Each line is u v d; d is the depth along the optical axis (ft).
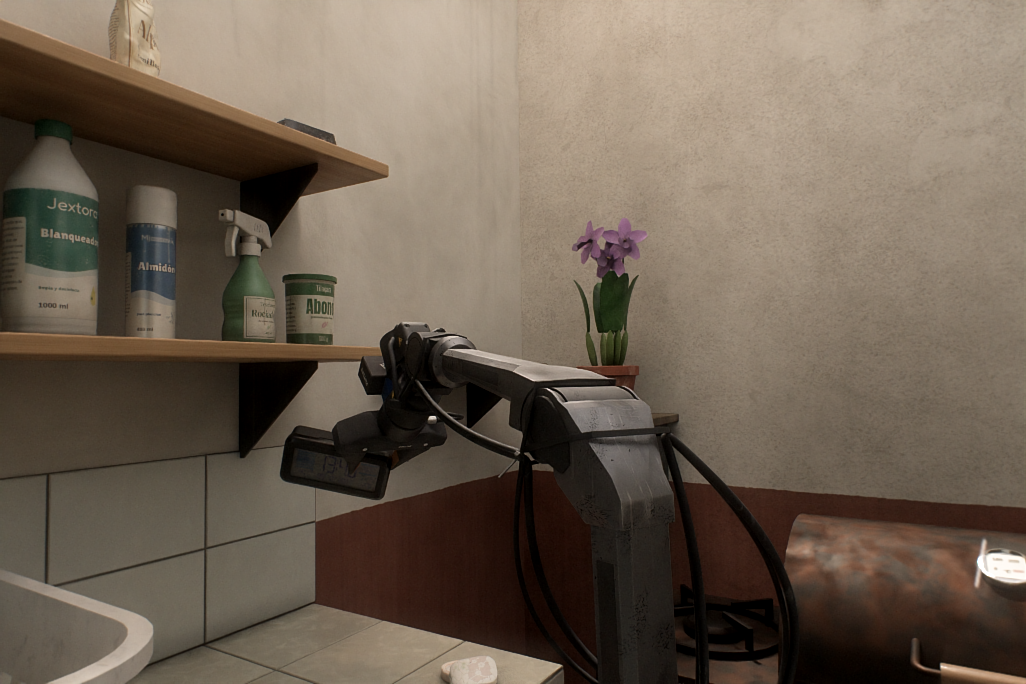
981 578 2.754
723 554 5.234
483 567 5.629
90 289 2.595
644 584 1.501
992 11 4.415
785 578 1.684
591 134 5.953
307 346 3.159
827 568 3.025
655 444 1.645
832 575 2.990
